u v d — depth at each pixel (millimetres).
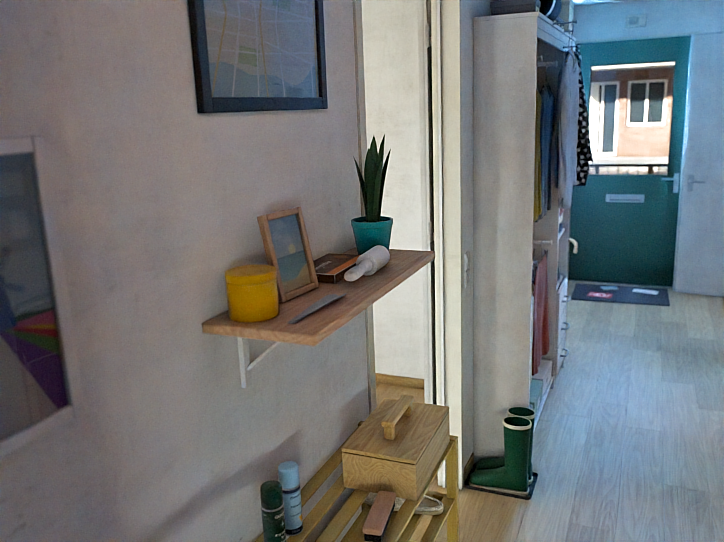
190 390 1214
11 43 837
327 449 1772
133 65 1034
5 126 836
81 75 942
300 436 1624
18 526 889
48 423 905
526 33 2806
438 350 3038
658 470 3259
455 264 2908
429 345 3075
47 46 887
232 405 1343
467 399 3202
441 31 2699
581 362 4636
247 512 1419
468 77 2872
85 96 951
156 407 1131
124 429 1063
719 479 3162
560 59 3754
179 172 1150
